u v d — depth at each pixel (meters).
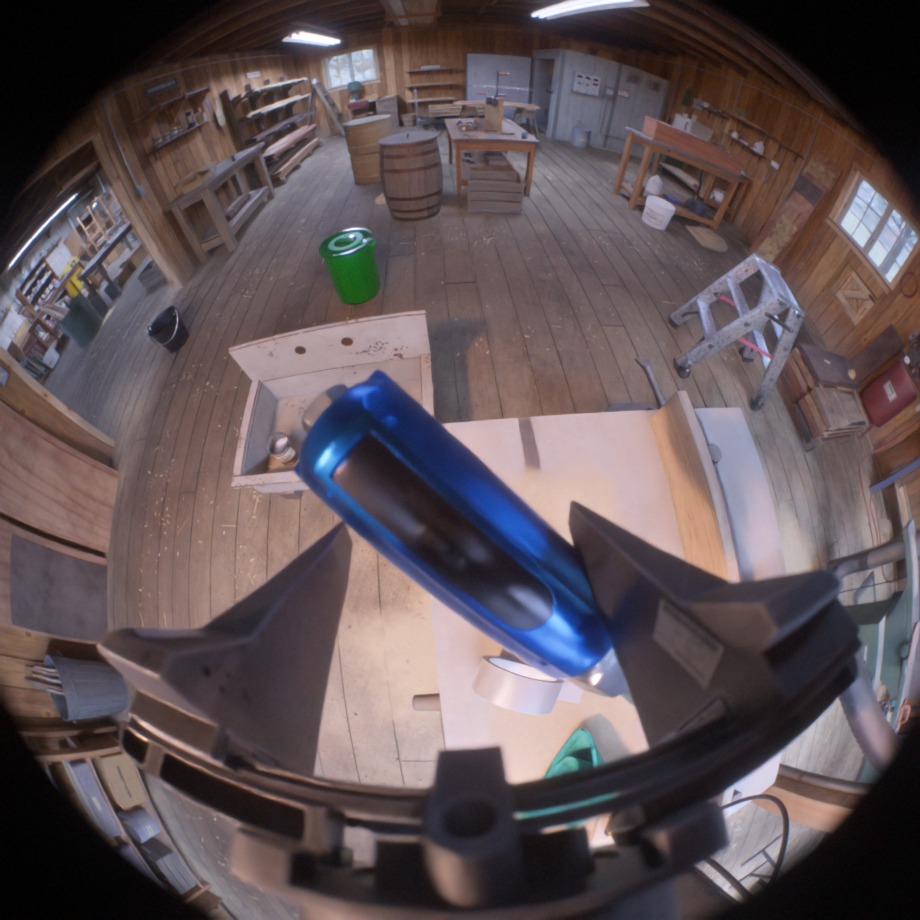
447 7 1.205
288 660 0.063
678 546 0.399
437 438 0.090
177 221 1.744
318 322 1.766
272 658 0.057
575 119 3.241
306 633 0.073
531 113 2.709
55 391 1.828
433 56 2.825
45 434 0.757
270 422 1.372
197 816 0.573
